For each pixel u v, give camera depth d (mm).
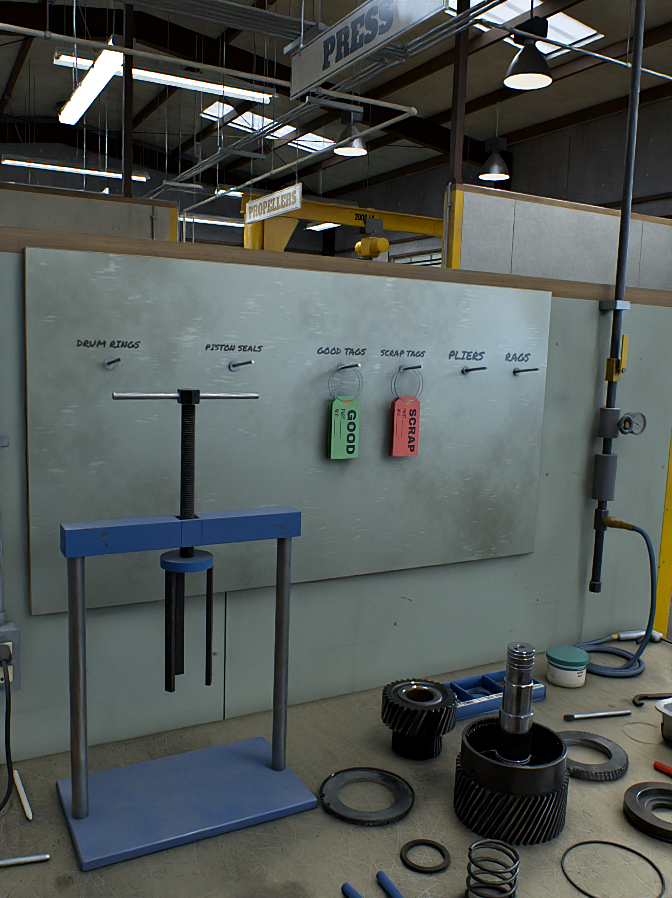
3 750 1303
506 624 1819
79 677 1105
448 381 1620
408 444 1561
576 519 1884
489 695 1626
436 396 1611
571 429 1835
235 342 1385
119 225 5688
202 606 1443
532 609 1853
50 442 1256
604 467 1827
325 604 1572
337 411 1473
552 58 9344
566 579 1895
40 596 1281
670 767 1343
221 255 1370
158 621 1406
